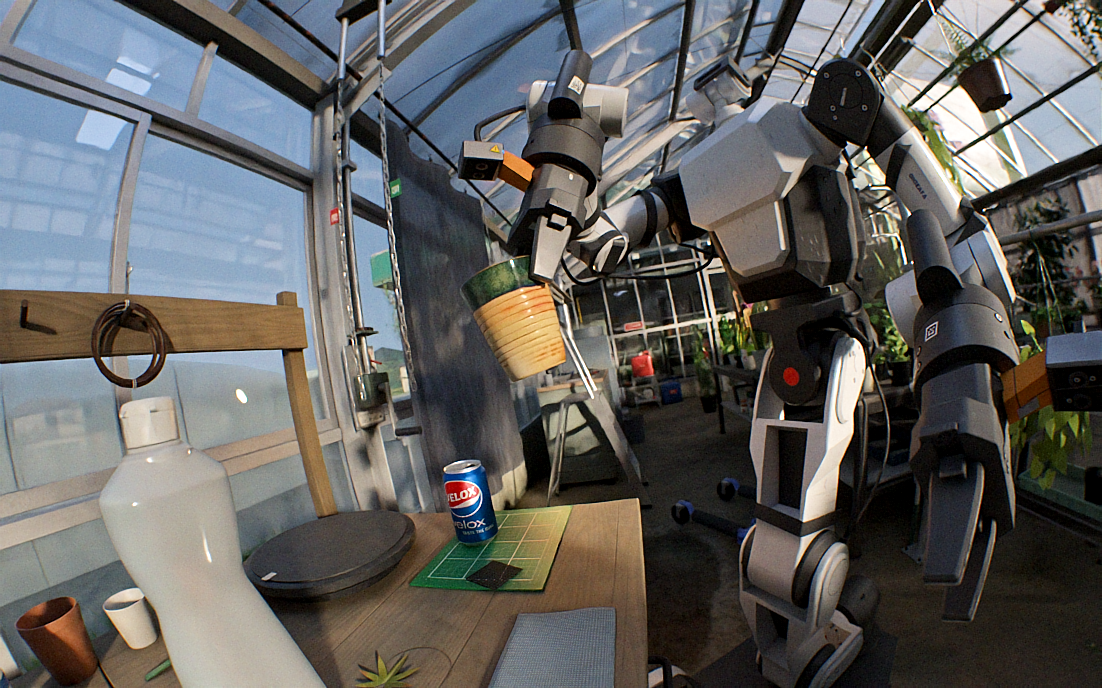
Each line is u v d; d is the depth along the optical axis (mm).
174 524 114
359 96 1142
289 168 1042
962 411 100
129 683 146
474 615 341
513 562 443
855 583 624
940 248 153
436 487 1360
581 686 221
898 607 716
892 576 867
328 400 1198
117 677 145
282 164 1007
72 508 321
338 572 381
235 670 112
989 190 2257
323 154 1146
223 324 506
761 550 522
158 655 207
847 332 513
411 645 296
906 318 214
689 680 686
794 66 3002
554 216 310
